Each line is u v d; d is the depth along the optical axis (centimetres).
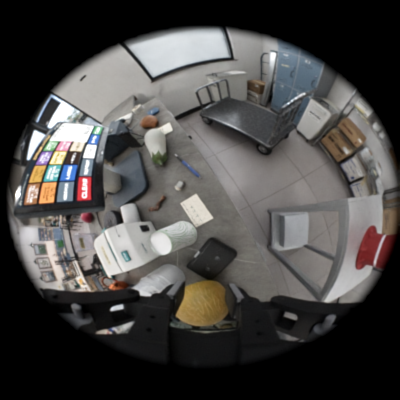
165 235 18.8
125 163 37.2
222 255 22.8
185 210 29.7
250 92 112.2
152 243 19.2
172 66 54.2
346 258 11.8
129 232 21.1
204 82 94.2
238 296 5.0
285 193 102.7
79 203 12.6
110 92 53.1
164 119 39.8
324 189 88.5
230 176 120.8
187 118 153.9
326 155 90.1
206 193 29.2
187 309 12.8
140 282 17.6
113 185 31.3
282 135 83.9
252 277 22.4
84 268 193.1
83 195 13.7
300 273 35.2
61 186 9.9
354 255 10.3
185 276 26.7
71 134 12.5
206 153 132.4
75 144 13.8
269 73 50.7
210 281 20.7
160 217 31.4
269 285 20.5
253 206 109.7
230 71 72.1
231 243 25.6
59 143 9.4
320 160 93.1
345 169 63.9
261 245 100.8
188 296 15.6
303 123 79.7
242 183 116.2
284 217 78.8
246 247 24.5
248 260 23.7
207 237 27.3
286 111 47.4
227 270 24.5
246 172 116.9
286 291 77.8
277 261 92.4
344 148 50.4
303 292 68.3
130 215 28.8
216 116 106.1
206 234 27.4
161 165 30.7
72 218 217.5
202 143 136.5
